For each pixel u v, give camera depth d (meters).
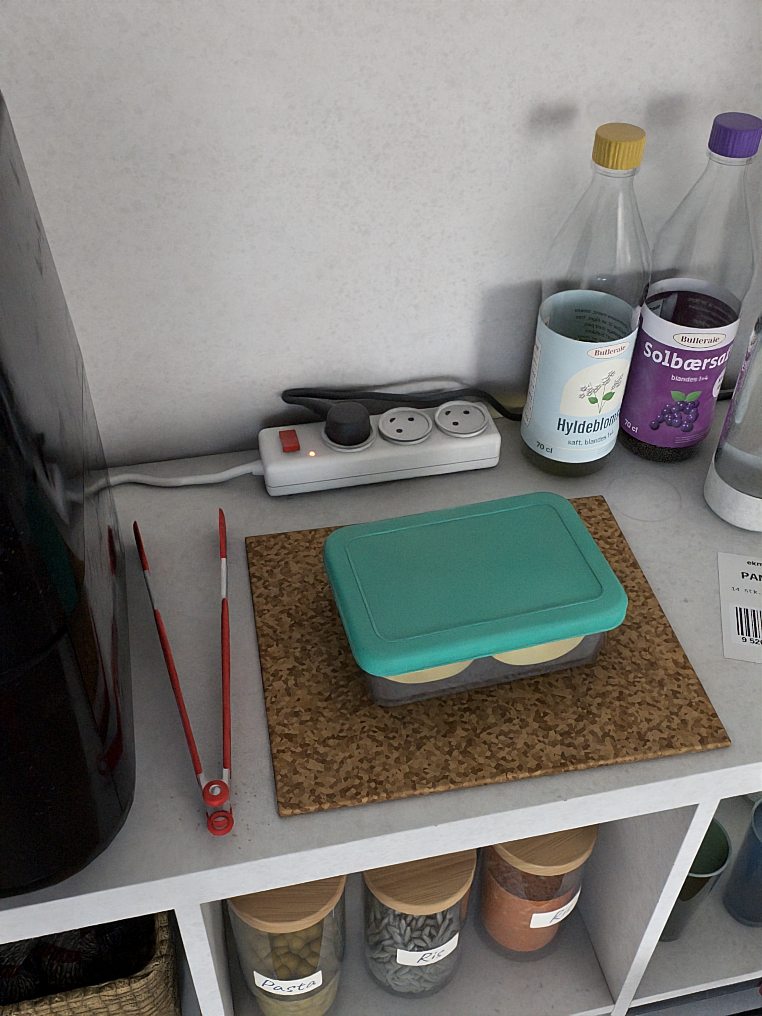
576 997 0.915
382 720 0.673
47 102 0.664
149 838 0.614
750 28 0.736
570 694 0.691
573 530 0.717
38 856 0.541
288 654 0.714
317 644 0.721
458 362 0.880
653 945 0.836
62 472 0.484
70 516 0.484
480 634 0.645
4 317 0.415
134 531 0.775
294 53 0.678
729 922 0.969
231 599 0.759
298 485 0.834
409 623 0.651
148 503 0.837
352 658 0.712
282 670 0.703
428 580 0.679
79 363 0.615
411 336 0.851
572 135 0.761
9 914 0.583
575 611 0.661
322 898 0.751
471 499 0.846
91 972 0.842
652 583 0.777
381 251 0.791
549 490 0.856
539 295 0.851
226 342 0.815
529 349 0.887
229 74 0.677
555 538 0.711
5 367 0.406
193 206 0.733
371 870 0.811
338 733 0.665
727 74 0.755
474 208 0.784
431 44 0.693
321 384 0.863
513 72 0.719
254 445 0.892
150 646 0.725
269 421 0.878
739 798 1.068
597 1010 0.911
